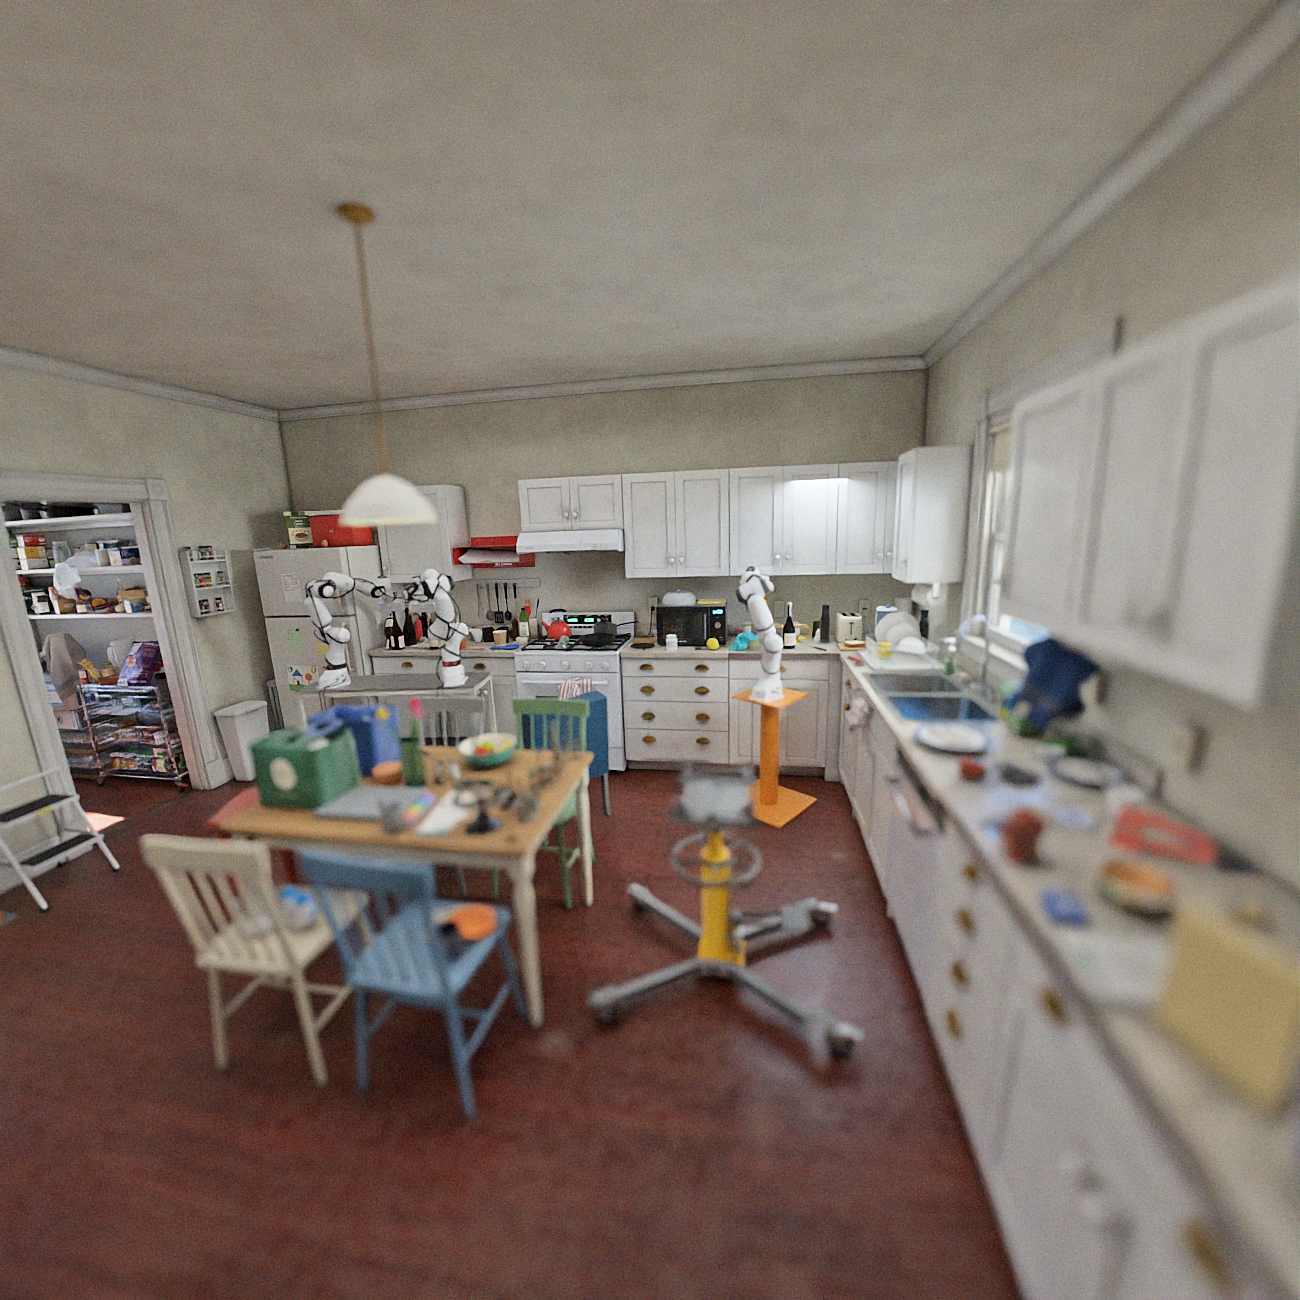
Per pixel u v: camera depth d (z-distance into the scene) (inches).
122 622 164.15
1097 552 54.92
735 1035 74.79
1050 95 53.54
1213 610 40.60
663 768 160.20
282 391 153.93
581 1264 50.64
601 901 103.73
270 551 157.31
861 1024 75.58
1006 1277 48.02
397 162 61.47
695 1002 80.45
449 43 46.19
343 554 154.55
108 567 144.65
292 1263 50.70
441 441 171.23
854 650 141.74
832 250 85.98
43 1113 64.61
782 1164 58.70
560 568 173.55
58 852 107.52
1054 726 83.46
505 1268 50.42
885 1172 57.37
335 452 178.01
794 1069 69.55
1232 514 38.82
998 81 51.84
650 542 154.74
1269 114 46.40
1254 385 36.73
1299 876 45.13
